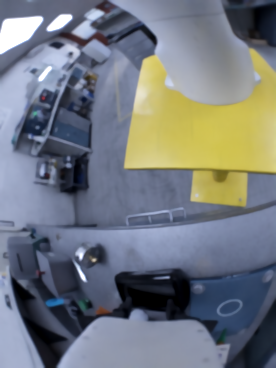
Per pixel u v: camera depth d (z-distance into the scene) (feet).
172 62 0.372
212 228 0.530
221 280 0.410
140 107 0.730
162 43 0.283
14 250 1.214
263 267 0.312
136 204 4.242
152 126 0.656
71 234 1.296
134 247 0.778
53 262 1.081
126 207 4.478
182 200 3.353
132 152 0.717
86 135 6.260
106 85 6.913
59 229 1.530
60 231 1.504
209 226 0.541
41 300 1.604
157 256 0.676
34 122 4.095
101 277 0.934
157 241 0.692
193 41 0.191
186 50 0.252
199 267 0.526
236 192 2.496
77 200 6.614
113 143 5.364
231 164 0.411
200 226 0.567
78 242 1.190
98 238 0.998
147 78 0.734
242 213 0.474
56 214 5.682
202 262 0.524
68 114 5.438
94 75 7.963
